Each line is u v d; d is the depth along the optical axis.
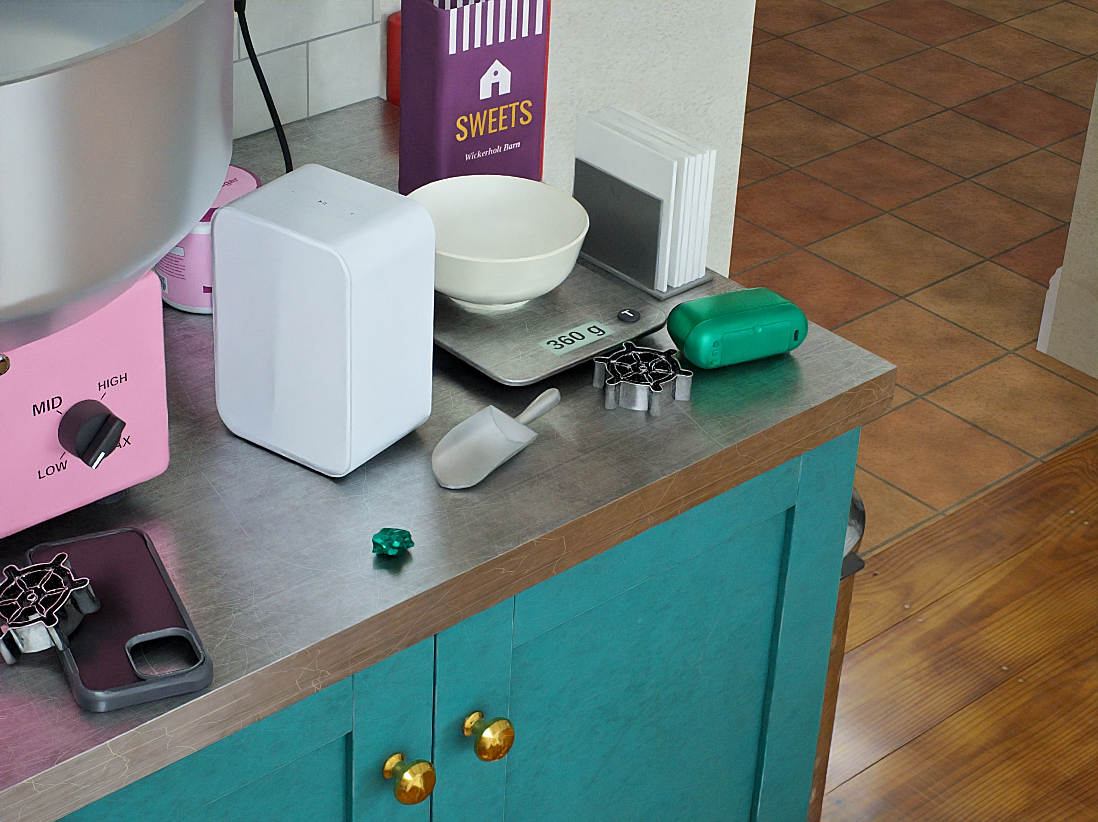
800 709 1.914
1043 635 3.005
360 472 1.580
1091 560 3.161
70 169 1.239
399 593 1.460
